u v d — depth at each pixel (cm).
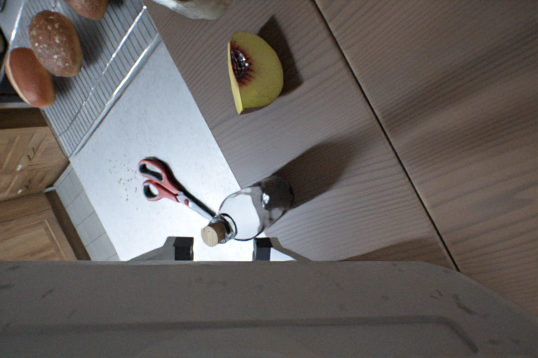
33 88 49.9
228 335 5.6
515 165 17.4
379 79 20.0
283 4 22.1
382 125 20.7
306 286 10.0
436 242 20.9
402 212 21.5
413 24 18.2
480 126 17.8
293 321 8.3
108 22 44.1
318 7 21.1
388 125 20.5
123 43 43.4
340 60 21.0
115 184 54.8
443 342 8.1
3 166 177.2
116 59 45.4
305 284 10.1
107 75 47.6
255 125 26.2
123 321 7.7
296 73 23.0
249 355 5.3
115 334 7.6
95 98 48.0
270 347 5.5
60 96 56.7
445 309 9.2
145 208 51.8
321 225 25.4
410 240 21.8
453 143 18.8
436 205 20.2
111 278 9.6
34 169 200.6
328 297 9.4
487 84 17.1
